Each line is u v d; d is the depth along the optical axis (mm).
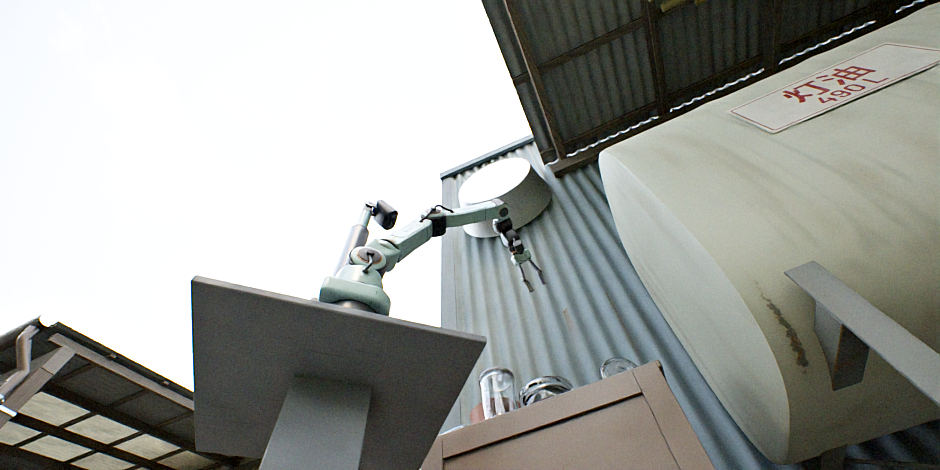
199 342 455
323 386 496
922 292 474
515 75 2007
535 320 1425
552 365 1251
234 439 563
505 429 724
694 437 582
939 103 598
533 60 1865
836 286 464
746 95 873
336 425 461
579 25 1895
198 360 471
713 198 651
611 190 1065
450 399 553
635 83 2103
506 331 1447
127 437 3632
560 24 1871
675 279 780
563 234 1774
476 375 1344
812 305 501
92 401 3195
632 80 2096
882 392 516
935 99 607
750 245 563
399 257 862
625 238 1150
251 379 497
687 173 730
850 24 2031
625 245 1207
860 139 611
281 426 437
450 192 2606
